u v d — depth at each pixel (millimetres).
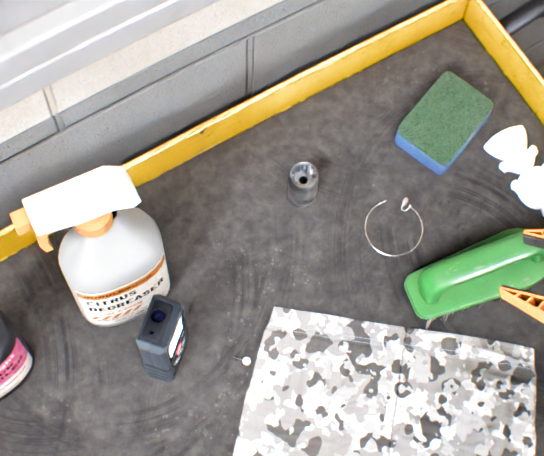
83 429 993
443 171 1088
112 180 804
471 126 1084
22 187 1027
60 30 438
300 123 1116
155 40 933
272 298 1045
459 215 1082
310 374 1016
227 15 964
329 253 1064
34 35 436
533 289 1054
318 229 1073
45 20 438
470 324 1040
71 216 803
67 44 450
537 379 1020
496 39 1125
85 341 1025
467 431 998
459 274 970
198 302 1042
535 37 1470
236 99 1124
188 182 1088
